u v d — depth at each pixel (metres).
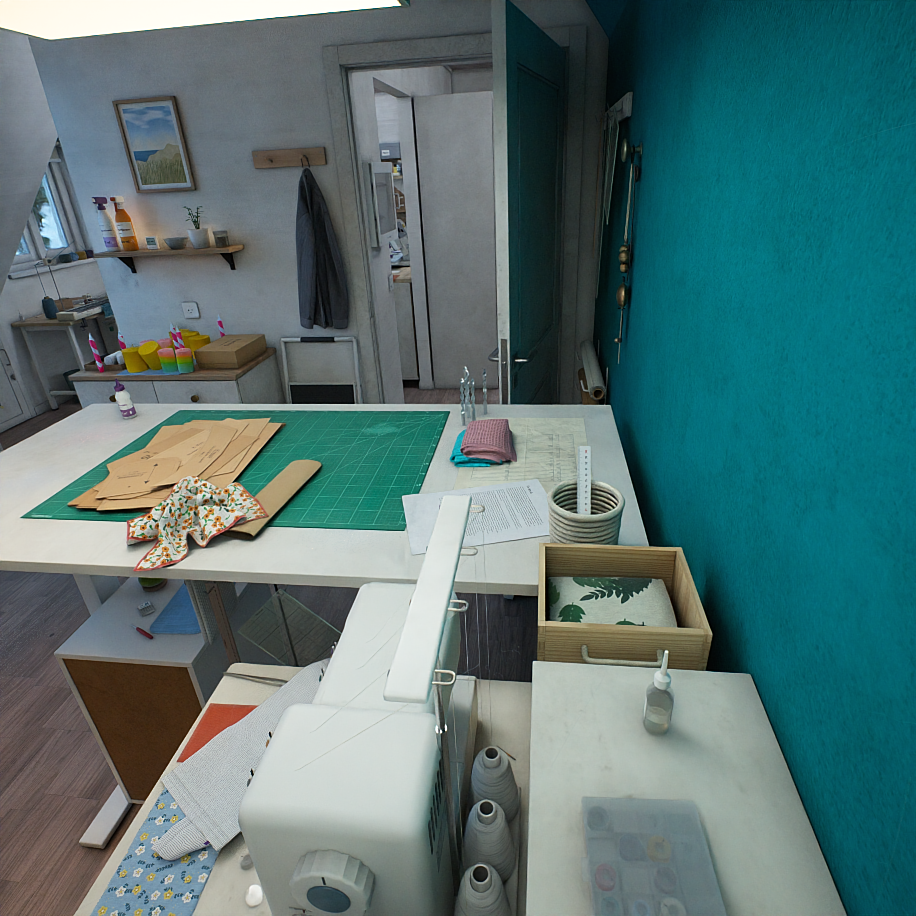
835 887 0.461
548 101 2.098
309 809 0.505
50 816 1.668
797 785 0.537
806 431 0.531
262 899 0.713
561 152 2.400
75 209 5.129
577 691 0.647
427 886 0.527
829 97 0.494
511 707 0.952
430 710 0.600
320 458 1.391
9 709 2.024
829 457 0.488
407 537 1.077
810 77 0.530
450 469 1.315
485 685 0.996
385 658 0.661
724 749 0.575
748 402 0.681
